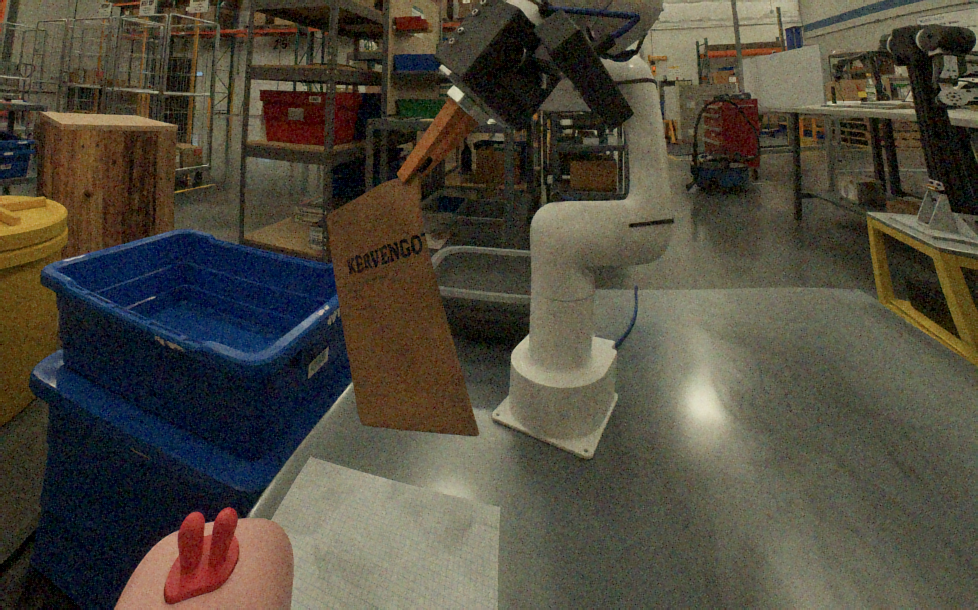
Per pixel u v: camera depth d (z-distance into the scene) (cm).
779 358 49.5
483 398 48.6
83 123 156.9
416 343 31.5
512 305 60.3
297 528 30.1
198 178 421.0
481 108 38.3
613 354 46.4
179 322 89.7
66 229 123.6
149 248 95.3
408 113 264.3
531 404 42.0
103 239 152.1
